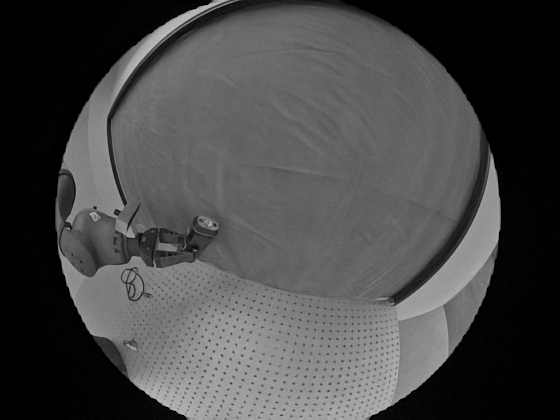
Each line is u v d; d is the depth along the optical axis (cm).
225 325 27.1
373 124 11.9
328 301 35.4
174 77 11.0
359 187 17.5
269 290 38.7
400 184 14.2
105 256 8.7
